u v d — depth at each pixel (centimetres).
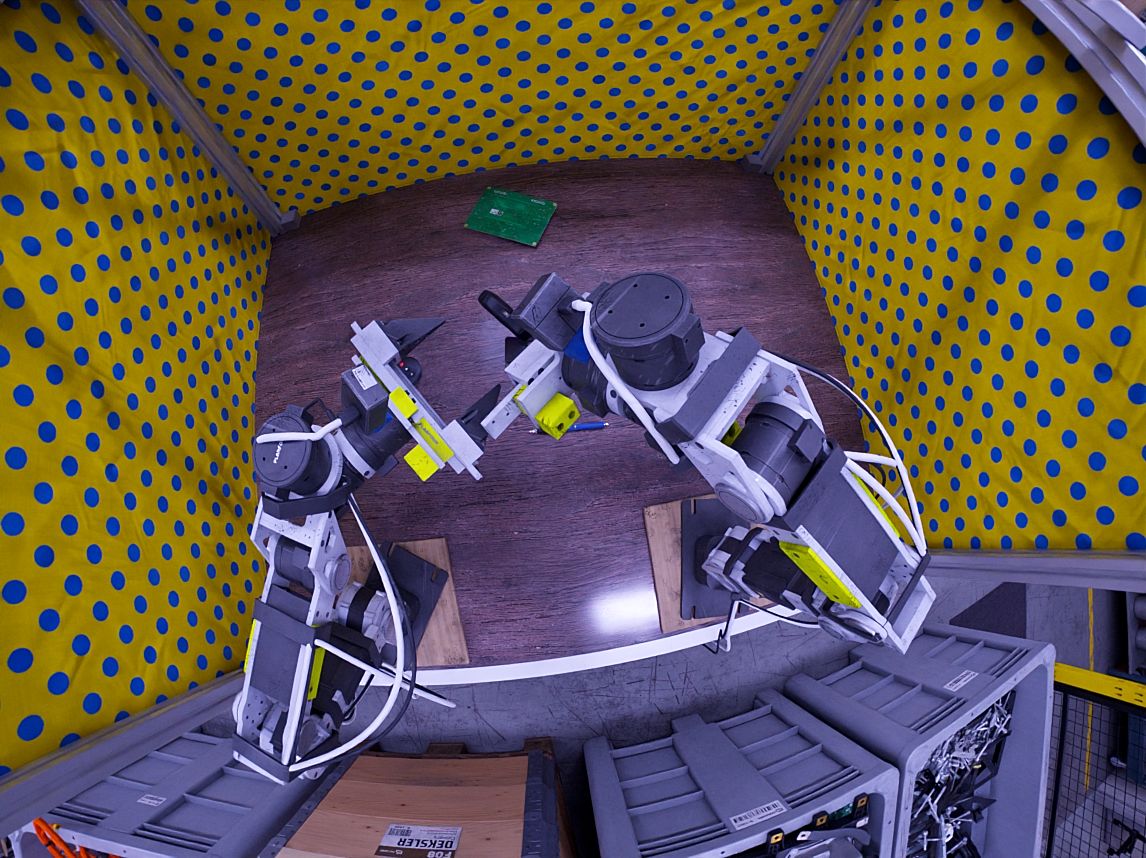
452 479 75.7
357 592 54.6
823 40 51.4
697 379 27.9
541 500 75.9
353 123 63.5
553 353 38.2
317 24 39.5
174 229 47.0
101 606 28.4
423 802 91.9
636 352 25.2
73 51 20.7
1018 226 33.6
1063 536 32.4
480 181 87.6
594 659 71.5
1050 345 33.1
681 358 25.8
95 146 27.4
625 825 81.2
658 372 27.0
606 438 78.5
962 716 70.7
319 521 33.5
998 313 41.3
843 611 32.1
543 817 86.2
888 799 65.9
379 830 75.0
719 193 90.6
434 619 70.0
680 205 89.0
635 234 86.7
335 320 79.9
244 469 69.3
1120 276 21.9
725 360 26.3
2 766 12.6
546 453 77.5
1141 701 50.0
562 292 31.5
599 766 116.3
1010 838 68.5
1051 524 34.6
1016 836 66.7
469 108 68.6
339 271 82.0
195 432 55.0
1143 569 20.0
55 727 18.0
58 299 26.0
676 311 24.8
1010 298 38.4
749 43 55.8
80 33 20.7
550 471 76.9
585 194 88.1
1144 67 12.7
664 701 143.2
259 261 77.7
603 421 79.0
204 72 38.0
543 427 38.9
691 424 25.5
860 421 82.2
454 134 74.9
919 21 33.7
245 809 73.1
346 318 80.1
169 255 46.7
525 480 76.4
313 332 79.2
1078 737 136.6
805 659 148.0
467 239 84.5
